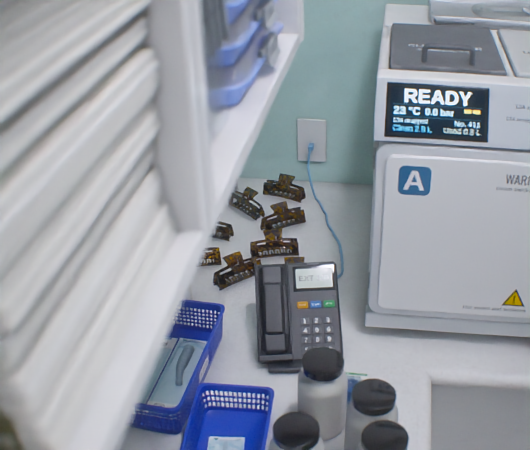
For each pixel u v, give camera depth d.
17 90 0.253
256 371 1.237
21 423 0.294
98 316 0.355
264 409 1.140
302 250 1.559
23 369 0.284
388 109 1.078
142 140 0.397
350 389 1.168
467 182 1.088
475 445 1.318
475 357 1.243
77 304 0.332
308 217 1.678
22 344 0.281
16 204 0.259
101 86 0.345
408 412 1.138
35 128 0.275
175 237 0.465
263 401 1.174
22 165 0.272
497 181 1.077
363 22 1.580
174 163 0.446
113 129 0.350
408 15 1.398
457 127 1.060
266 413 1.140
